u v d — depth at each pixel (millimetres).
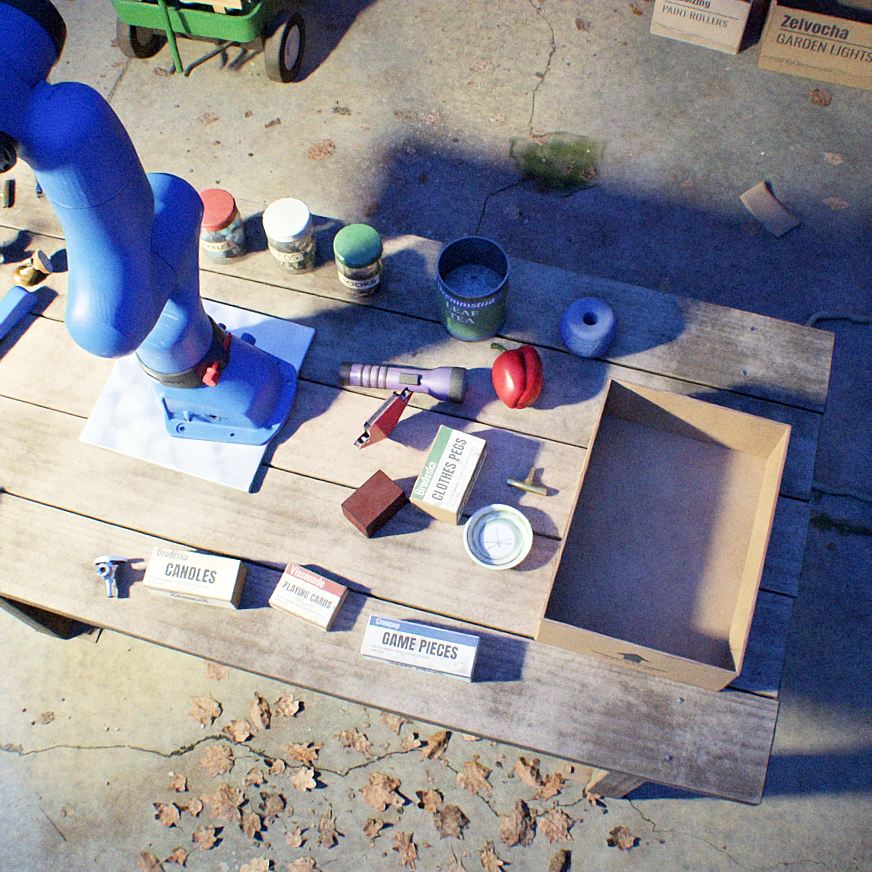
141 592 1478
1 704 2200
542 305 1658
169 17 2564
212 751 2155
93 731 2177
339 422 1582
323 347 1634
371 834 2083
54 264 1709
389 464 1553
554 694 1411
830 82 2868
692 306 1654
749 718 1392
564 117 2824
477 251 1587
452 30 2964
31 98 1011
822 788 2102
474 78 2887
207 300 1660
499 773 2133
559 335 1636
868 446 2416
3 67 978
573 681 1418
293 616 1457
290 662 1435
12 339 1652
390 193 2728
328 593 1451
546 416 1580
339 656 1438
